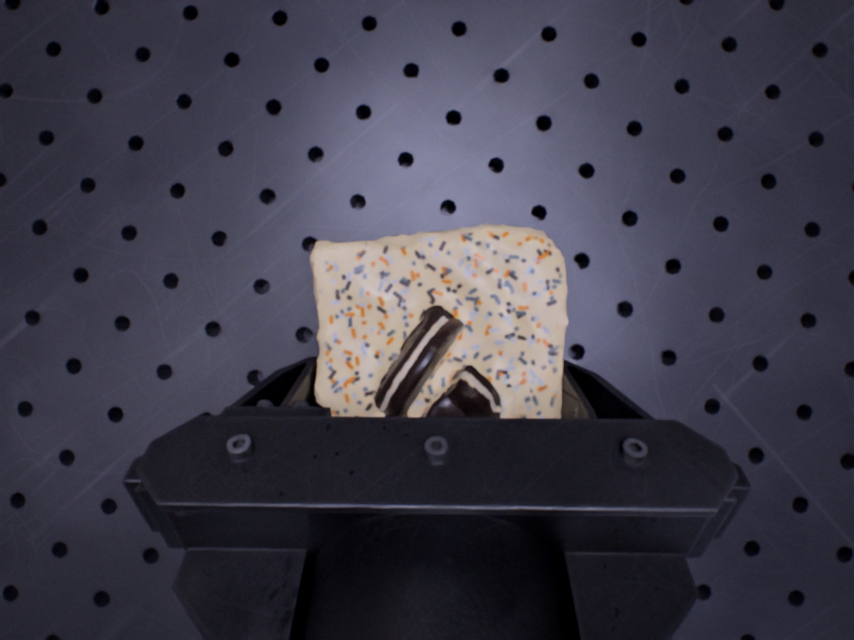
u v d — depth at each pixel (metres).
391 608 0.096
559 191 0.208
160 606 0.205
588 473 0.099
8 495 0.206
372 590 0.100
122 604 0.205
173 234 0.208
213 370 0.207
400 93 0.209
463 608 0.095
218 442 0.104
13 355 0.207
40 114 0.210
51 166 0.209
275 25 0.210
